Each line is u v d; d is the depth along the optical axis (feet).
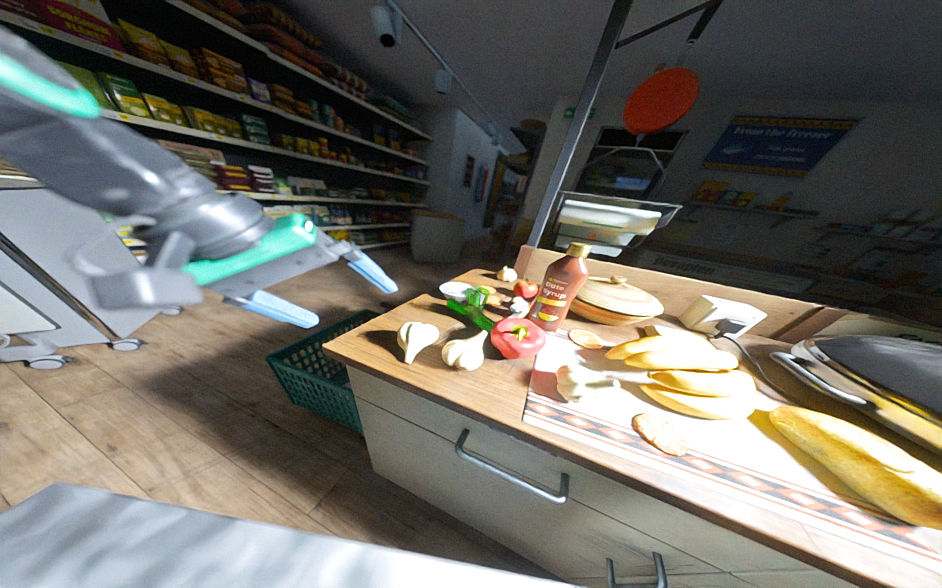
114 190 0.298
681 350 0.999
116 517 0.464
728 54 4.665
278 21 4.793
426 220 8.839
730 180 6.886
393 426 1.359
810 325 1.756
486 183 15.040
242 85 4.697
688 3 3.751
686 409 0.905
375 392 1.191
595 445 0.755
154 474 2.137
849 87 5.065
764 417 0.990
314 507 2.084
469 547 1.983
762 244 7.364
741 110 6.136
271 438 2.563
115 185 0.295
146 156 0.316
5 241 2.311
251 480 2.196
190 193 0.342
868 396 0.982
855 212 6.323
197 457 2.304
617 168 7.140
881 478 0.689
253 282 0.478
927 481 0.653
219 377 3.192
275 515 1.997
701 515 0.654
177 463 2.237
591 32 4.637
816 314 1.708
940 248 5.895
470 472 1.285
